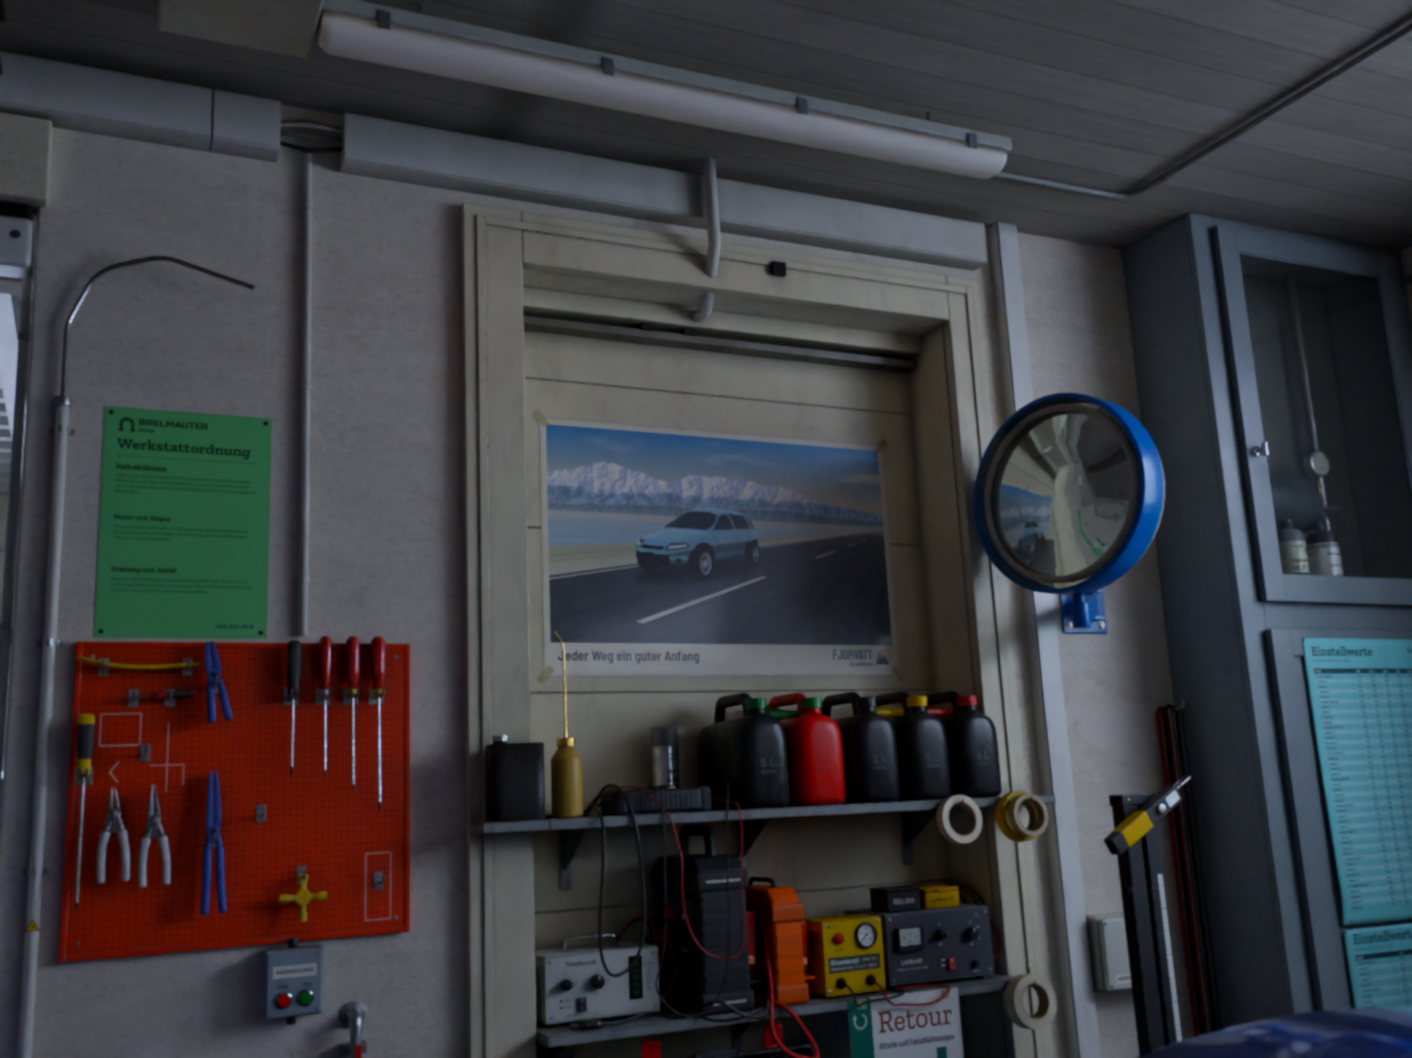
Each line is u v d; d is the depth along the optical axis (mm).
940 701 3361
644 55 2789
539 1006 2781
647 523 3286
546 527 3170
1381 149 3374
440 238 3014
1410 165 3472
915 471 3667
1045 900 3342
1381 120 3224
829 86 2945
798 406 3548
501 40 2578
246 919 2538
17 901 2402
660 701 3204
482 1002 2680
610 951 2825
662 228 3270
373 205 2962
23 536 2528
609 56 2676
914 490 3653
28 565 2521
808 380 3578
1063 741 3413
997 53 2845
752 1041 3127
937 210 3600
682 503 3338
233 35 2452
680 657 3249
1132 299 3871
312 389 2819
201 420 2708
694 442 3389
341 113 2966
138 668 2520
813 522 3491
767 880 3024
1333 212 3738
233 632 2650
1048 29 2765
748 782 2937
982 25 2738
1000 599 3439
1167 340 3735
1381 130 3274
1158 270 3780
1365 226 3846
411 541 2842
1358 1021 1455
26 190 2620
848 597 3489
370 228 2948
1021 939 3253
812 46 2785
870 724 3091
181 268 2755
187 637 2612
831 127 2892
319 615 2729
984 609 3411
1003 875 3269
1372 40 2870
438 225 3019
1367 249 3973
